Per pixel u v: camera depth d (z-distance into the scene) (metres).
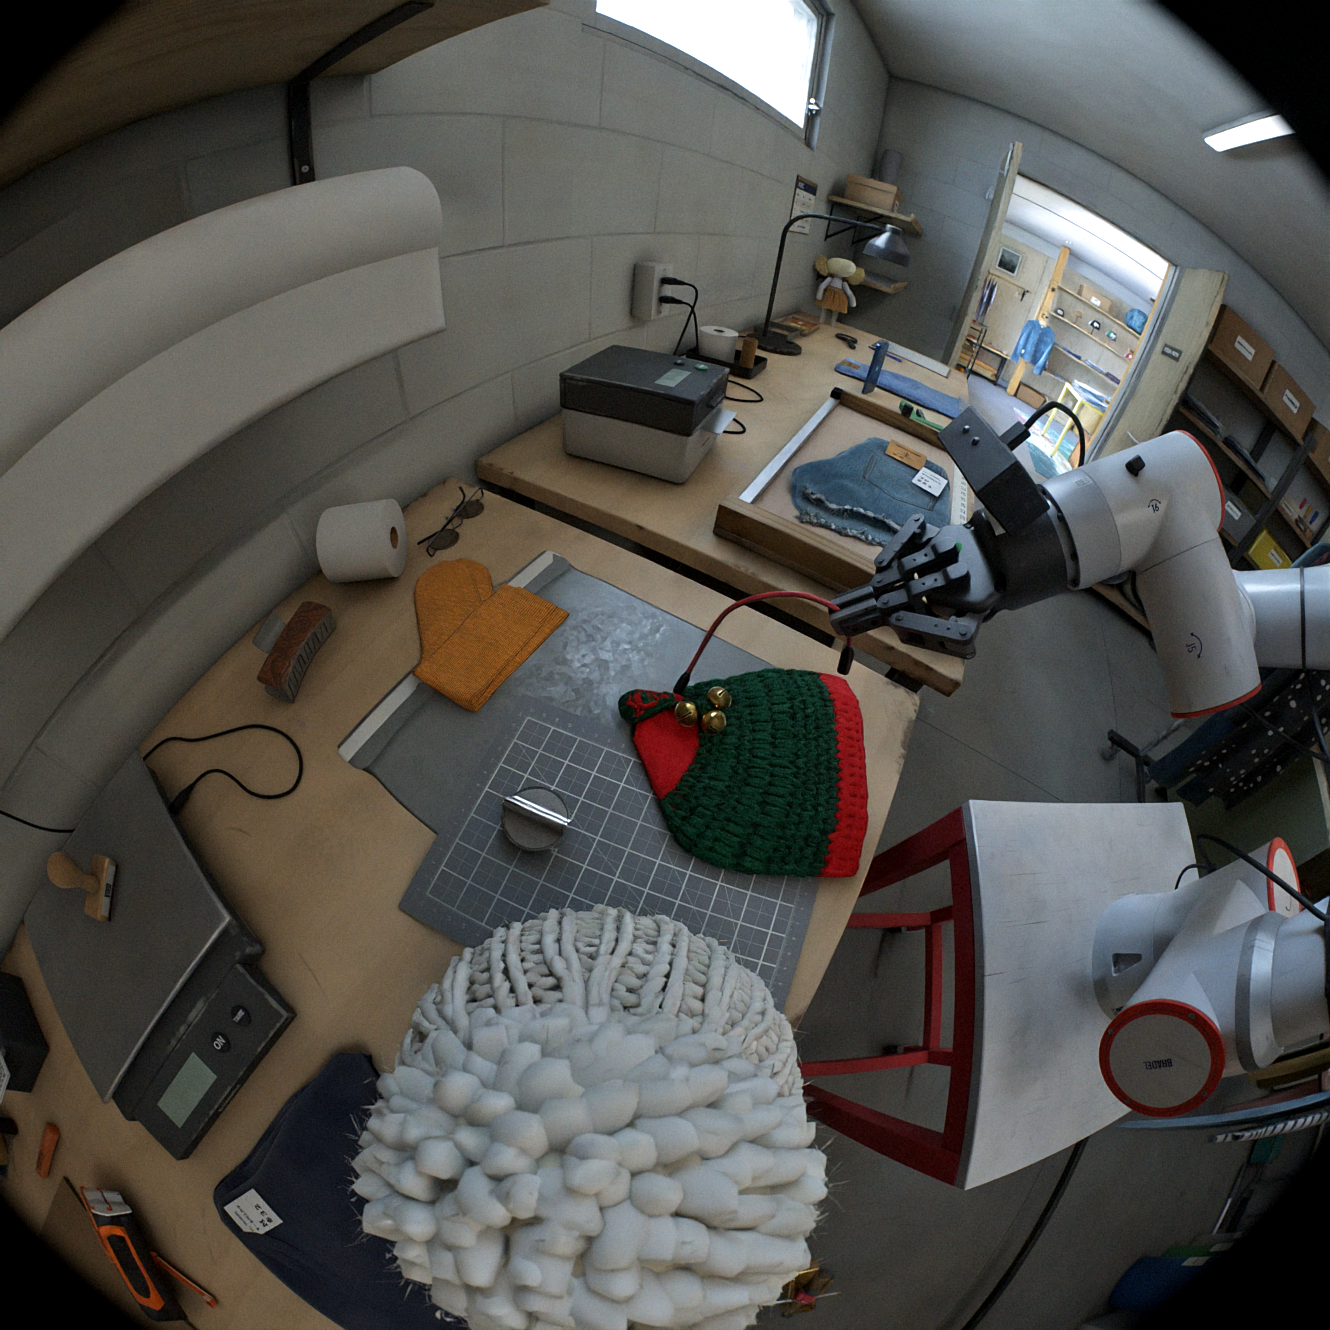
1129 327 3.001
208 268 0.146
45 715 0.229
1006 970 0.288
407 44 0.133
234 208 0.143
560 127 0.393
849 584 0.539
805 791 0.367
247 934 0.259
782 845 0.348
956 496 0.727
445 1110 0.067
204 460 0.327
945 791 1.356
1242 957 0.086
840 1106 0.410
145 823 0.271
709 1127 0.066
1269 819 0.588
